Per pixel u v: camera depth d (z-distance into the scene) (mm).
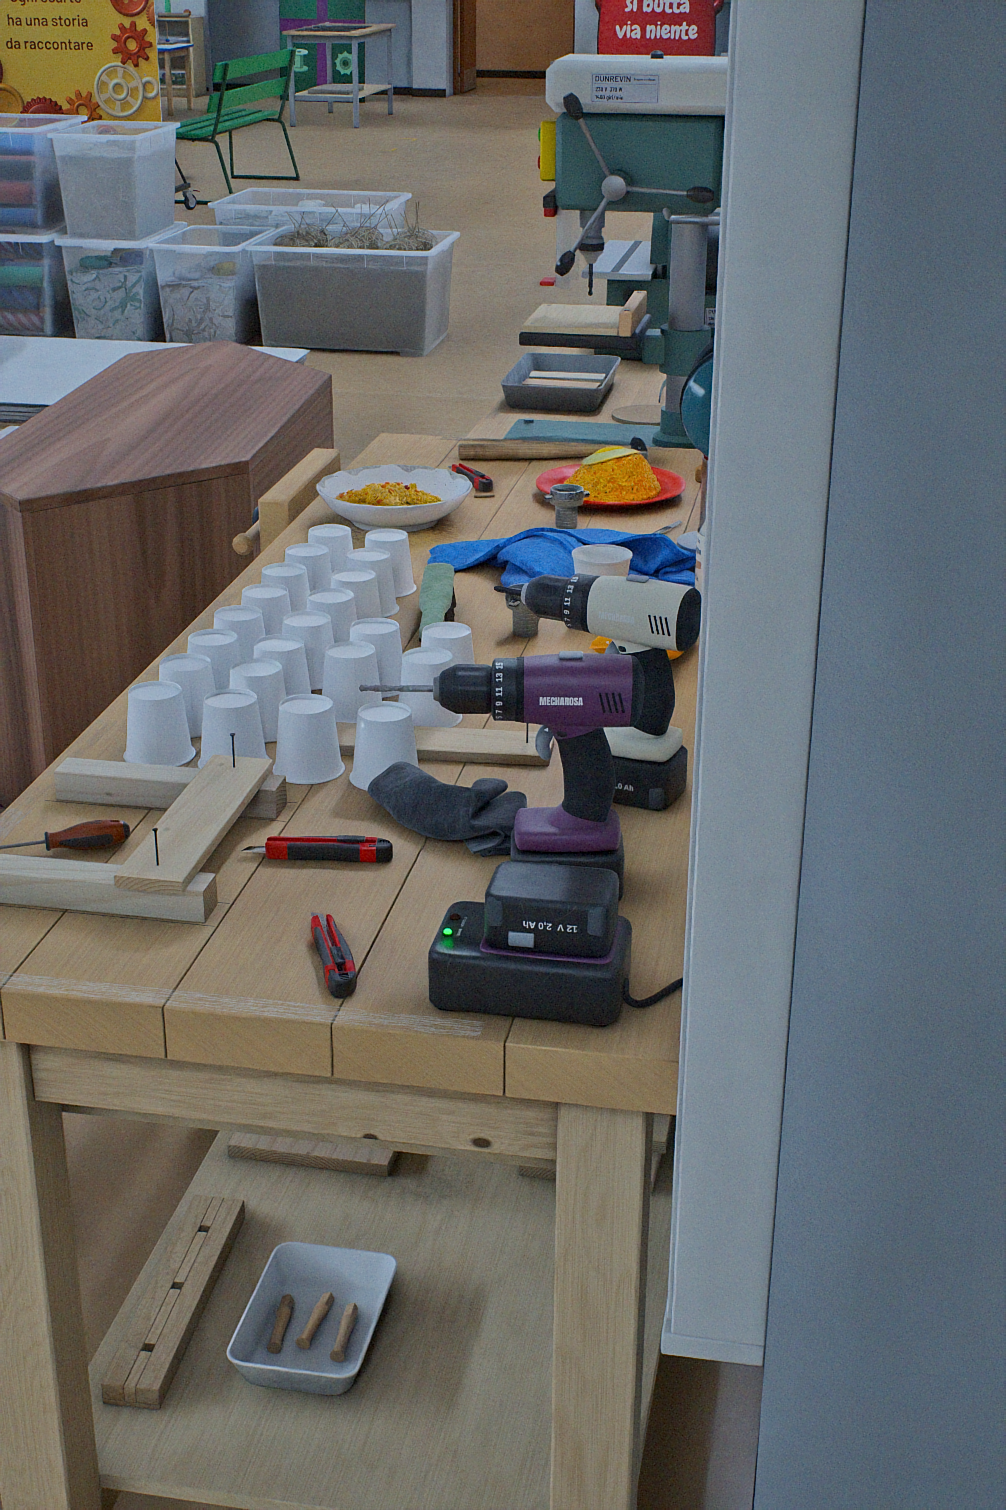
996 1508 1171
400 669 2127
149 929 1636
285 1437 1930
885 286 903
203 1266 2132
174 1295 2087
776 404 939
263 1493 1862
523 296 9233
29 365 6871
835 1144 1092
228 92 11894
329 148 14869
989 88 861
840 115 882
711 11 17493
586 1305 1602
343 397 7318
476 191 12645
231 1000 1531
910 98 869
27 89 11386
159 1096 1618
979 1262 1104
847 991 1052
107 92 11304
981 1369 1133
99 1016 1536
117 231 8039
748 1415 2381
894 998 1048
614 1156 1538
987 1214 1091
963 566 948
